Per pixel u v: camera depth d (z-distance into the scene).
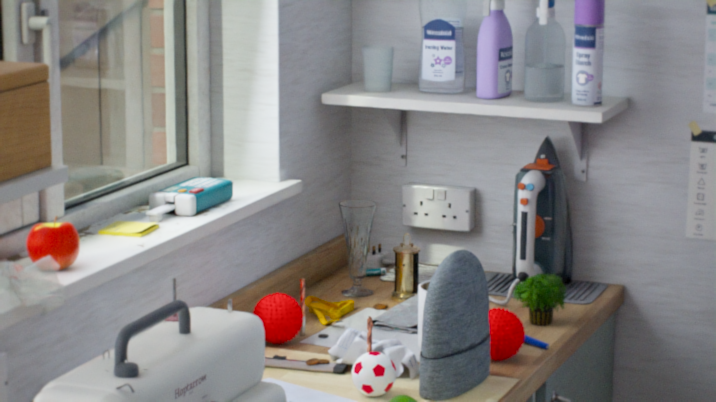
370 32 3.545
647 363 3.456
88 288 2.622
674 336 3.424
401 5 3.508
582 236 3.457
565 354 3.068
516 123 3.464
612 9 3.346
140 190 3.092
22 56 2.734
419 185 3.526
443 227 3.519
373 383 2.728
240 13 3.258
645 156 3.377
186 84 3.267
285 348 3.015
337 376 2.861
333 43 3.478
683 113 3.333
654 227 3.397
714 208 3.343
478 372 2.808
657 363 3.448
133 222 2.931
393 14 3.518
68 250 2.620
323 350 3.005
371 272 3.490
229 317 2.156
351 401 2.736
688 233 3.372
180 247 2.884
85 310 2.678
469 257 2.782
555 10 3.389
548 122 3.438
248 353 2.140
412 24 3.507
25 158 2.087
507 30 3.331
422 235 3.587
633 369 3.469
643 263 3.420
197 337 2.072
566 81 3.408
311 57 3.384
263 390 2.162
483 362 2.823
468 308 2.761
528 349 3.016
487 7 3.292
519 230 3.317
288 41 3.280
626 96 3.368
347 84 3.562
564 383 3.137
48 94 2.124
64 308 2.621
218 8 3.274
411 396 2.763
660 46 3.325
